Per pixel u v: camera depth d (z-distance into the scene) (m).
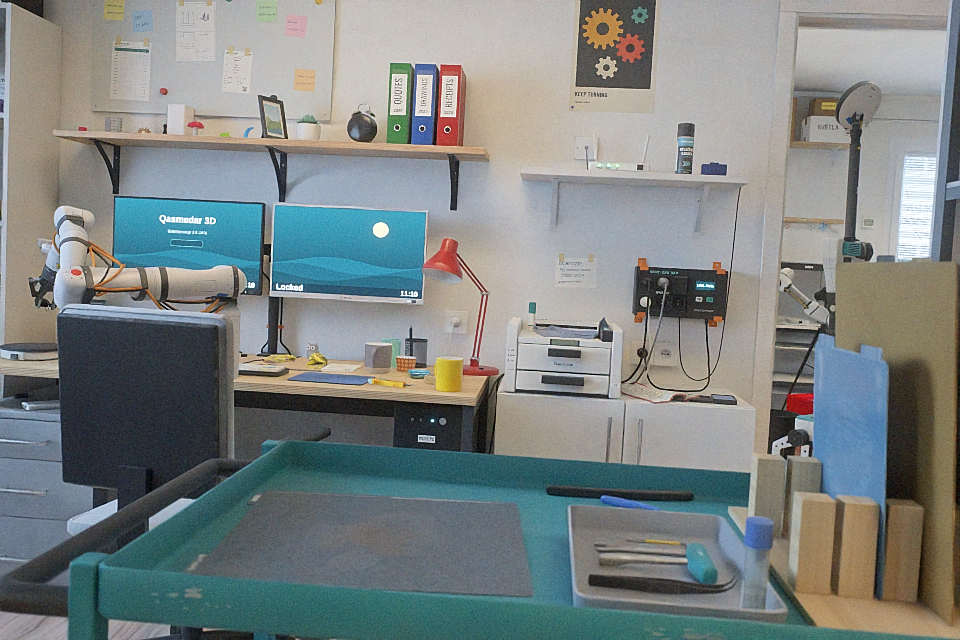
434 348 3.186
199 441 1.937
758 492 0.854
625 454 2.695
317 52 3.150
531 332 2.919
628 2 3.061
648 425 2.684
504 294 3.154
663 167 3.082
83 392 1.988
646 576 0.742
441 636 0.592
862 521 0.700
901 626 0.650
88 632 0.619
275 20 3.155
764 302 3.067
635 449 2.691
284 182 3.195
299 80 3.160
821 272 7.417
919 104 7.329
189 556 0.741
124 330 1.943
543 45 3.094
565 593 0.702
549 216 3.125
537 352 2.709
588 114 3.094
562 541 0.834
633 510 0.849
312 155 3.185
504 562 0.764
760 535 0.621
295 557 0.749
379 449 1.046
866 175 7.396
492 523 0.877
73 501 2.636
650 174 2.851
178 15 3.183
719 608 0.611
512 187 3.130
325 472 1.048
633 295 3.088
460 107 2.966
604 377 2.695
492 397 3.178
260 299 3.231
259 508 0.886
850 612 0.672
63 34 3.238
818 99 7.156
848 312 0.868
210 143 3.016
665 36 3.057
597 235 3.114
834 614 0.667
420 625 0.593
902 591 0.701
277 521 0.846
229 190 3.218
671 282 3.018
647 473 1.021
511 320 2.881
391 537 0.812
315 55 3.151
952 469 0.647
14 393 3.067
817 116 7.139
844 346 0.881
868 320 0.814
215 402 1.917
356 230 3.032
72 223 2.469
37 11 3.143
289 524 0.839
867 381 0.728
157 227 3.091
